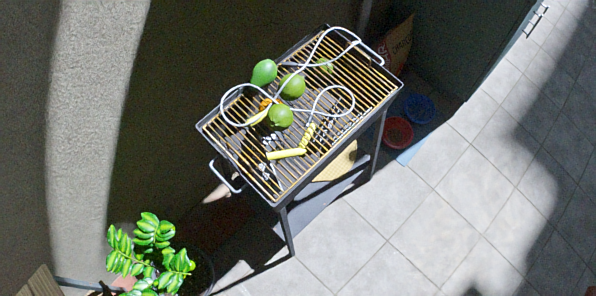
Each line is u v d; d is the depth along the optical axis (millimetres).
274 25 1058
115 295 1394
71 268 1074
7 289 818
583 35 1978
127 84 774
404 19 1572
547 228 1517
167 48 797
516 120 1717
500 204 1561
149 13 679
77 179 840
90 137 786
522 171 1619
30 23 465
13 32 445
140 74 786
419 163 1627
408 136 1641
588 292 1363
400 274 1456
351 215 1543
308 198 1364
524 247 1487
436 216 1543
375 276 1453
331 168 1398
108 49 659
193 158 1261
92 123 763
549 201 1564
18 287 865
